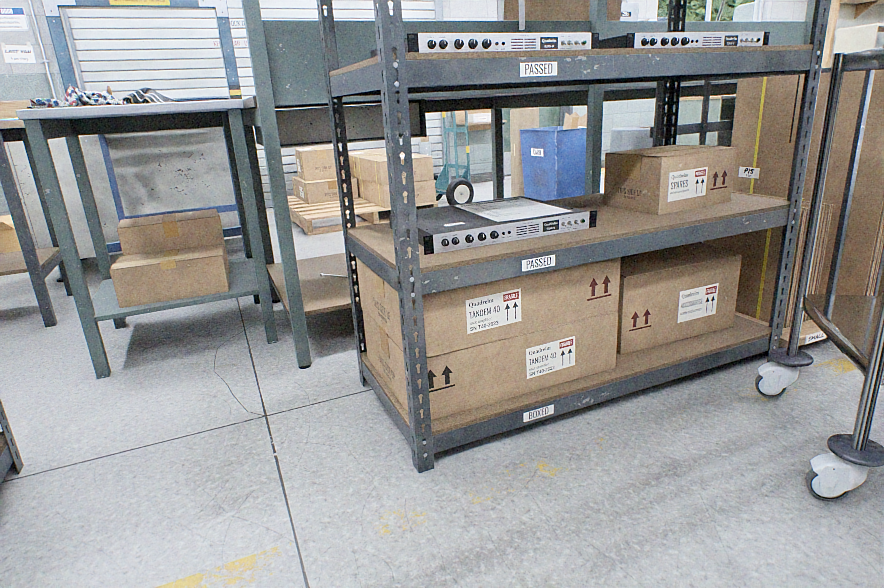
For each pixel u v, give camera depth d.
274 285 2.205
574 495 1.198
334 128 1.472
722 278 1.678
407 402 1.279
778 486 1.189
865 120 1.649
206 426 1.549
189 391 1.754
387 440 1.435
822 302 1.353
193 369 1.906
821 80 1.882
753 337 1.672
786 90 1.998
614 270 1.443
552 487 1.226
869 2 3.614
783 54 1.406
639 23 2.052
